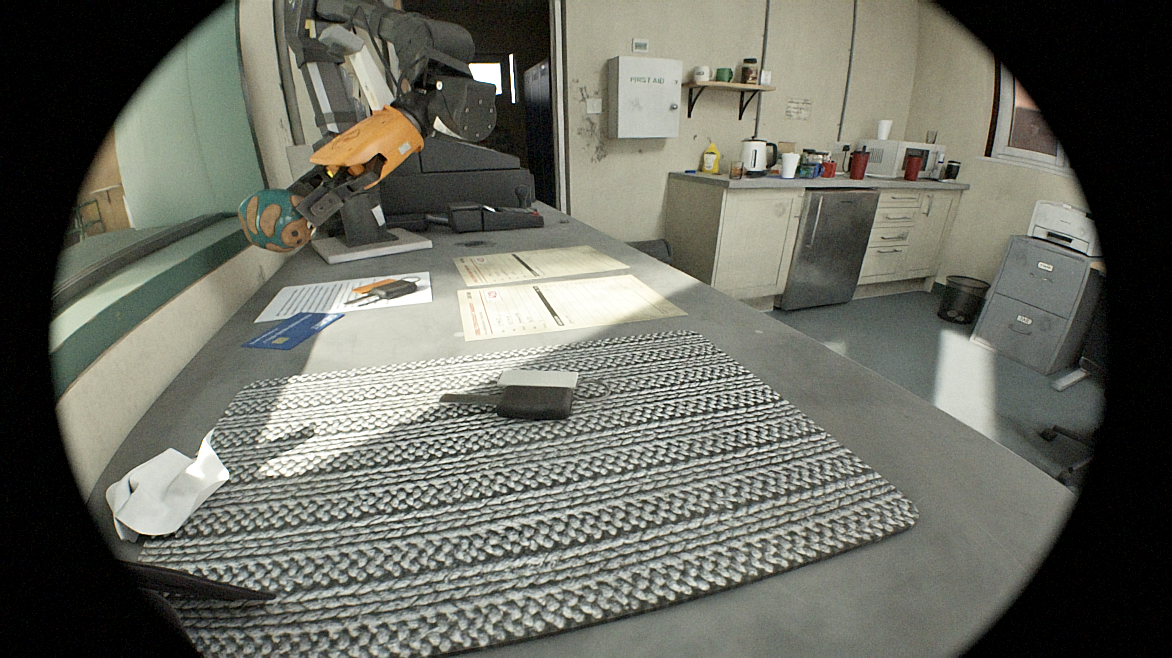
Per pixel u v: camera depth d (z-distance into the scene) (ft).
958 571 0.545
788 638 0.487
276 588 0.535
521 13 12.571
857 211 8.211
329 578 0.556
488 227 2.725
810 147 9.481
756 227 7.889
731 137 8.841
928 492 0.695
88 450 0.745
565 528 0.646
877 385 1.020
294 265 2.107
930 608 0.499
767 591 0.550
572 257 2.130
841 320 8.706
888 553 0.590
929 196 8.694
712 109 8.435
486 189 3.376
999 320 7.133
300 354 1.206
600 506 0.685
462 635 0.491
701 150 8.798
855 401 0.960
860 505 0.666
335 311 1.504
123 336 0.969
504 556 0.600
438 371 1.088
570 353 1.170
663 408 0.930
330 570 0.568
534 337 1.293
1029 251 6.410
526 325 1.370
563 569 0.580
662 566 0.582
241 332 1.355
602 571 0.577
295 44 1.859
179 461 0.733
